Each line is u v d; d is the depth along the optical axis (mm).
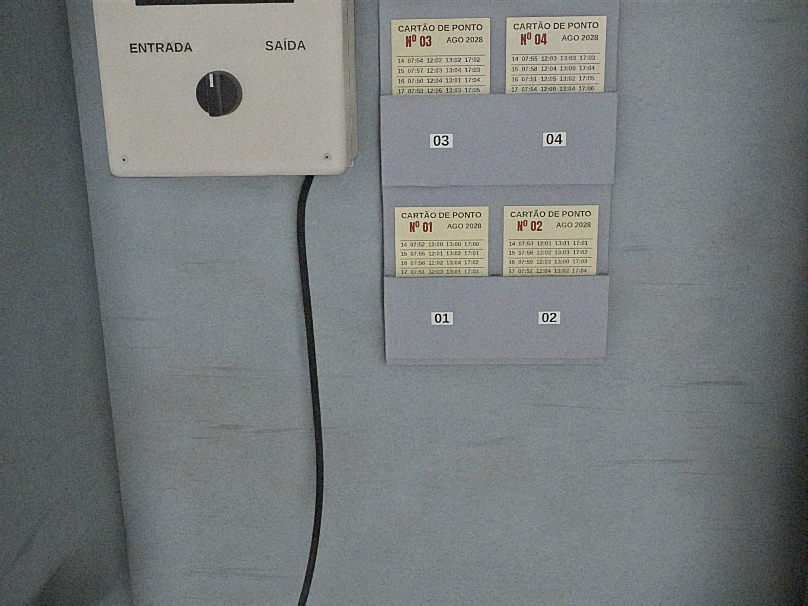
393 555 948
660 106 816
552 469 916
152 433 920
